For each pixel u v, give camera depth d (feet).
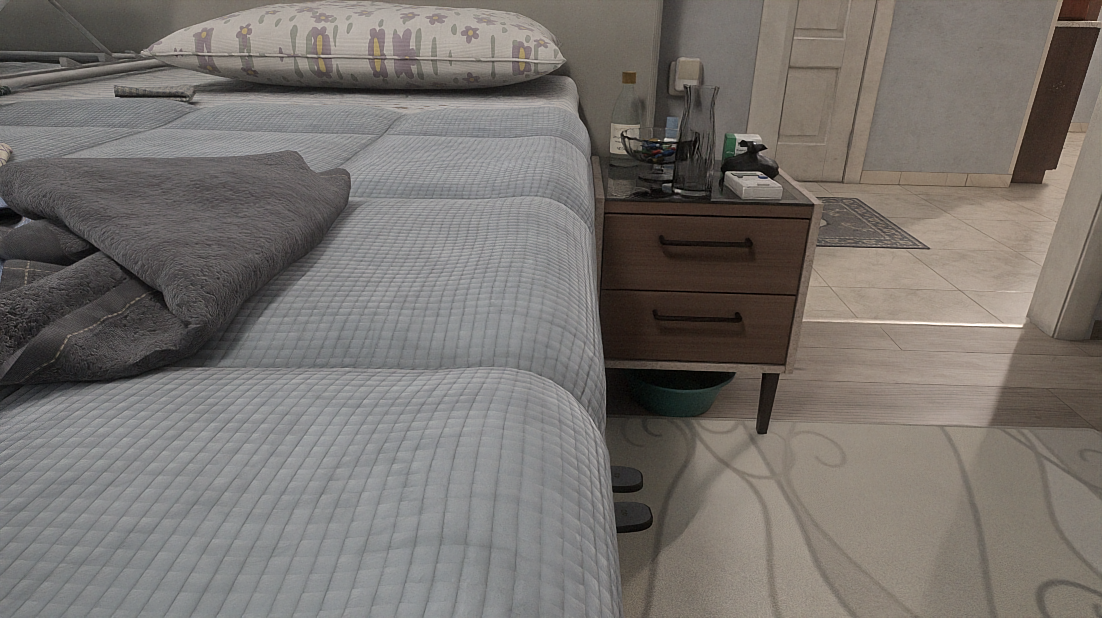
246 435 0.756
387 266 1.229
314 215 1.287
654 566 3.885
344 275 1.185
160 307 1.005
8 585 0.562
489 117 2.741
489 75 3.702
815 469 4.728
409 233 1.390
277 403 0.825
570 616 0.562
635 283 4.585
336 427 0.773
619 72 5.287
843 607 3.645
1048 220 10.560
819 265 8.513
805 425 5.224
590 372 1.019
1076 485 4.627
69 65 4.196
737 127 6.039
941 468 4.767
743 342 4.733
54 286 0.930
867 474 4.689
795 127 12.186
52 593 0.556
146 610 0.541
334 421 0.785
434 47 3.628
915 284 7.986
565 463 0.737
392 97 3.789
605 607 0.611
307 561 0.583
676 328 4.708
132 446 0.730
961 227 10.130
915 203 11.337
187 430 0.762
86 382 0.883
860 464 4.790
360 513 0.633
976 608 3.656
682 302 4.628
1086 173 6.350
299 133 2.434
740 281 4.554
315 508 0.646
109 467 0.698
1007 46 11.525
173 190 1.181
